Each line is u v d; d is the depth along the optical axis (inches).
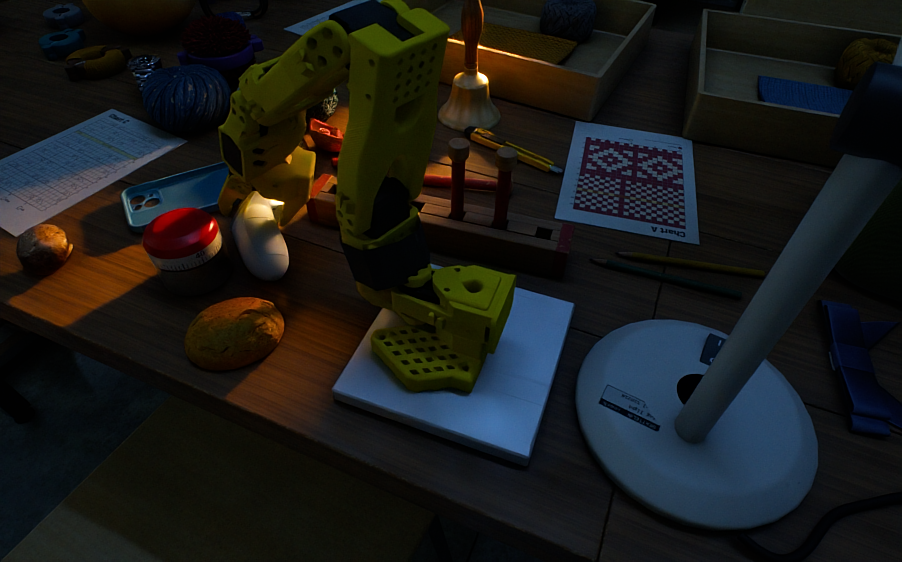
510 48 32.14
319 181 21.72
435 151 25.82
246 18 36.50
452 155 18.22
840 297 19.69
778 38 32.59
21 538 40.11
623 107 29.24
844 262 19.84
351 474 16.05
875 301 19.58
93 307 18.62
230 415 16.88
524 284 19.83
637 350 16.50
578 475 14.80
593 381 15.98
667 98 30.09
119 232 21.36
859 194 8.34
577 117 28.00
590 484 14.63
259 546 23.78
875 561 13.39
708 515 13.47
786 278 9.93
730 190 24.16
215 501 25.11
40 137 26.05
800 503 14.36
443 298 14.94
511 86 28.66
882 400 16.07
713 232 22.11
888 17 38.74
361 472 15.57
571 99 27.51
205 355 16.57
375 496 25.47
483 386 16.05
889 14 38.64
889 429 15.60
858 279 19.68
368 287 16.74
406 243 14.69
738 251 21.33
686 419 13.94
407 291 15.50
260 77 13.72
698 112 25.84
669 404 15.04
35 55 32.31
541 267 19.99
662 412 14.90
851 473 14.98
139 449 26.81
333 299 19.13
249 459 26.59
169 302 18.86
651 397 15.24
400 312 16.63
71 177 23.76
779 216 22.94
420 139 13.06
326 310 18.76
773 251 21.43
